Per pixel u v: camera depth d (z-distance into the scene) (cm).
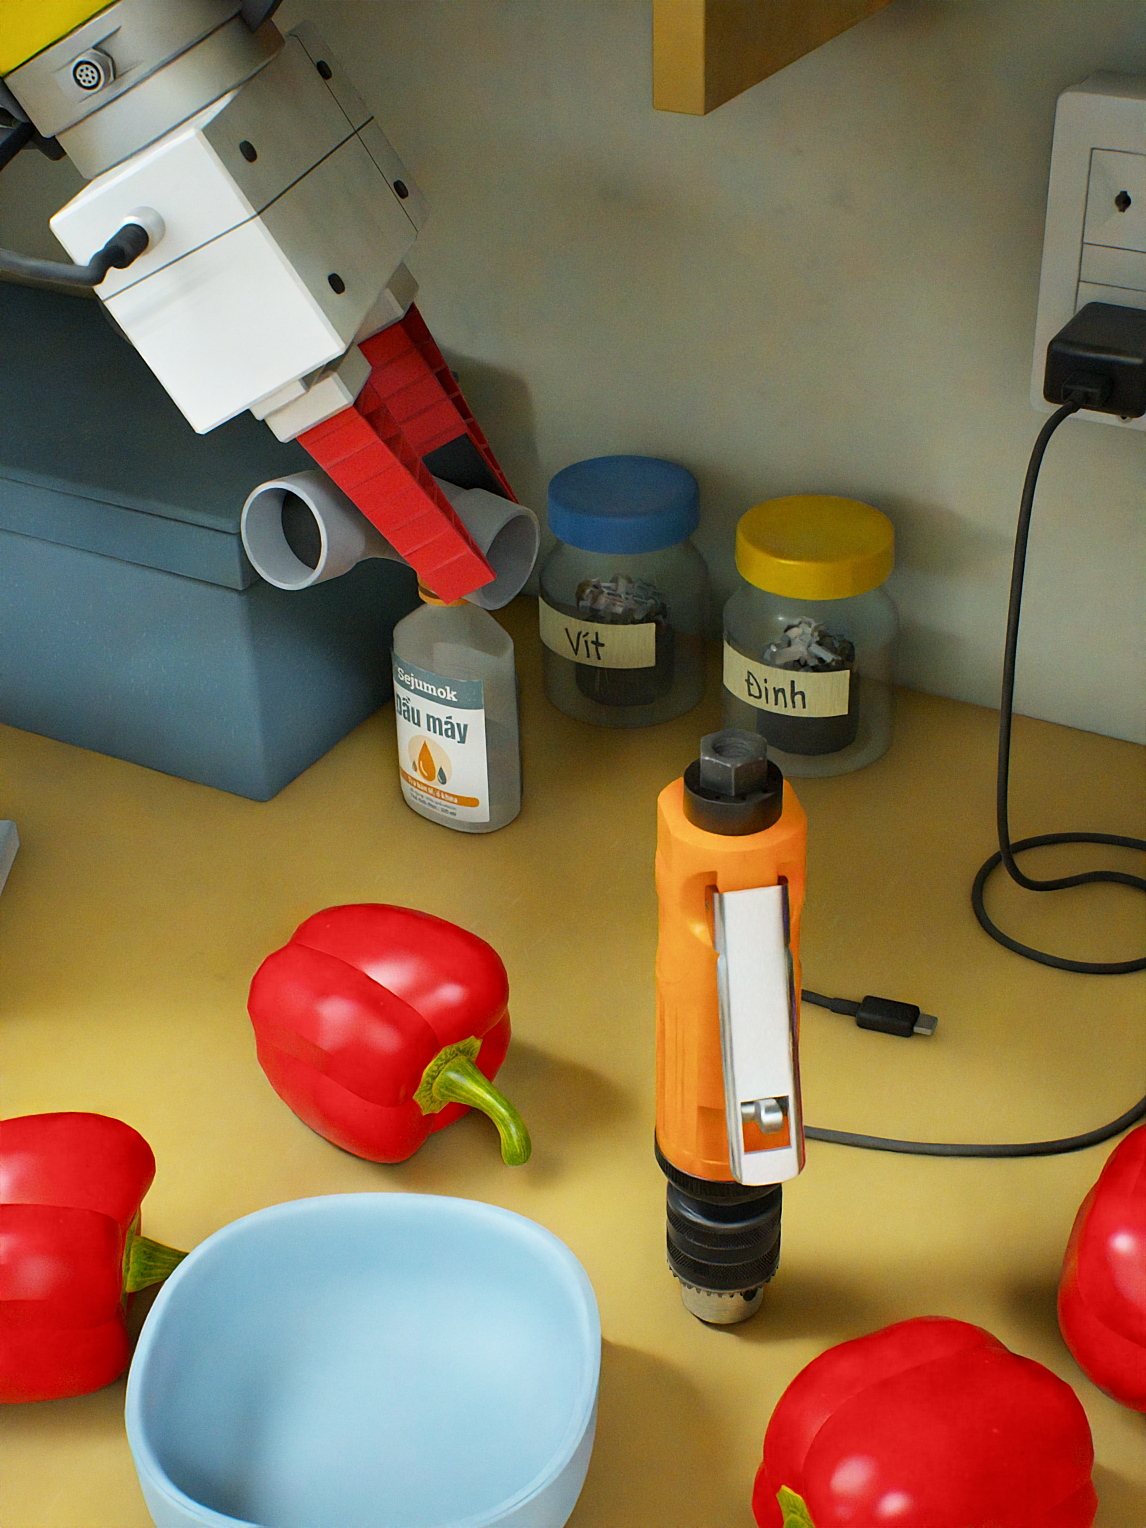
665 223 95.6
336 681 95.9
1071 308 84.8
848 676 91.4
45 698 96.8
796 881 60.2
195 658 91.2
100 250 59.3
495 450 105.7
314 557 72.5
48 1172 64.5
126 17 62.6
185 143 61.0
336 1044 71.6
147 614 91.3
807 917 86.2
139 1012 82.0
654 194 95.2
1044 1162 74.5
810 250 92.9
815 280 93.5
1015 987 82.4
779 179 92.1
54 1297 63.1
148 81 63.6
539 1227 64.4
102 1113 77.4
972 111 86.8
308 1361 65.8
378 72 98.9
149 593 90.6
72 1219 64.0
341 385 65.6
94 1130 65.6
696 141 93.1
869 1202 73.1
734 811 58.4
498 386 103.8
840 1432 56.2
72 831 92.0
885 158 89.5
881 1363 58.6
